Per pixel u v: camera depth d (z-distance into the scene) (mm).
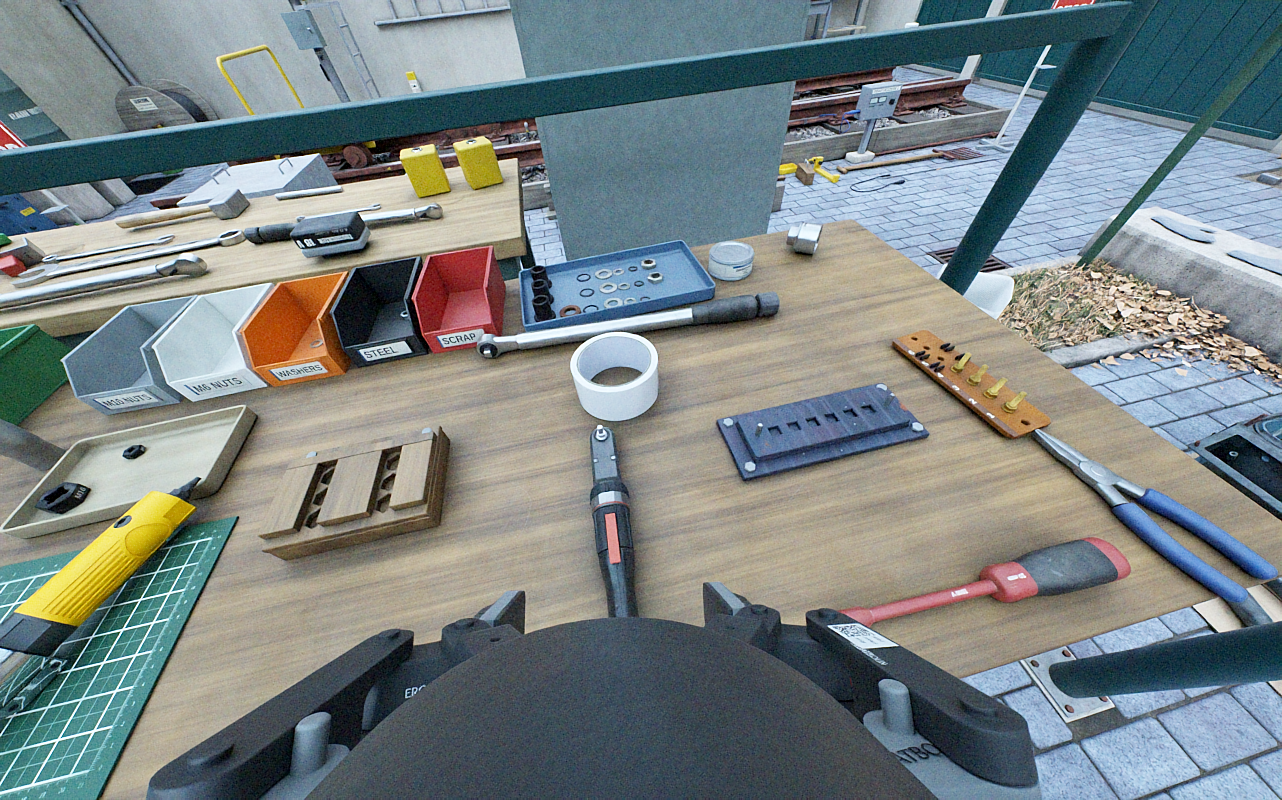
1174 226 1732
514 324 603
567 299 631
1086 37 606
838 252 673
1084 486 363
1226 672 625
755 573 335
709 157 953
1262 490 990
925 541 342
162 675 315
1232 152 2775
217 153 487
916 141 3274
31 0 3854
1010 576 296
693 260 659
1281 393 1401
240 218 997
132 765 278
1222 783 784
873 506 366
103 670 318
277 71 4872
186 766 57
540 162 3149
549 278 679
